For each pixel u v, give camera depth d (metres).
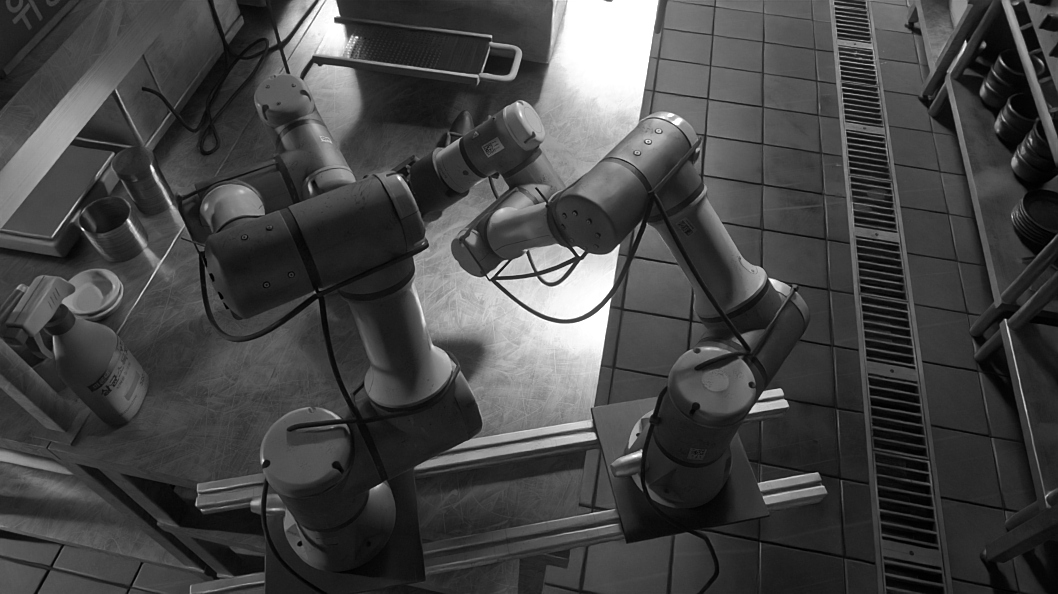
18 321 0.781
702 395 0.753
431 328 1.082
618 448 0.938
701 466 0.839
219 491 0.905
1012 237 2.117
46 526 1.543
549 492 0.939
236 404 1.003
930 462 1.887
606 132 1.339
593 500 1.813
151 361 1.039
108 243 1.103
